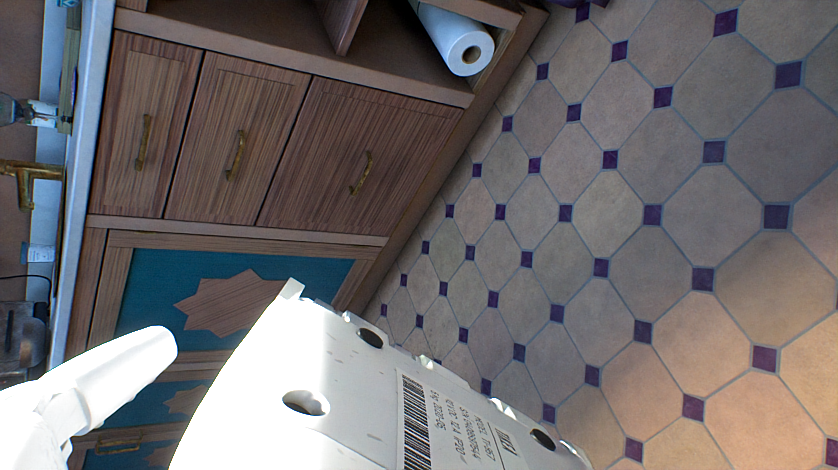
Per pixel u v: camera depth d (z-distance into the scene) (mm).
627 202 1127
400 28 1422
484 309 1465
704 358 978
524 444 109
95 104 1066
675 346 1023
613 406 1122
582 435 1180
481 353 1462
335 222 1517
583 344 1193
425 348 1672
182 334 1677
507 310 1392
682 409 1005
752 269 923
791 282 875
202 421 78
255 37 1091
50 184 1785
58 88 1576
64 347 1531
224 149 1237
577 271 1219
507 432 108
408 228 1749
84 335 1538
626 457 1093
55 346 1516
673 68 1064
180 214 1333
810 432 843
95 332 1540
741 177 948
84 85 1037
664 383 1037
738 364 932
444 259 1623
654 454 1044
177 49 1048
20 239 1921
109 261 1371
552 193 1296
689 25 1044
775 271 895
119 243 1340
